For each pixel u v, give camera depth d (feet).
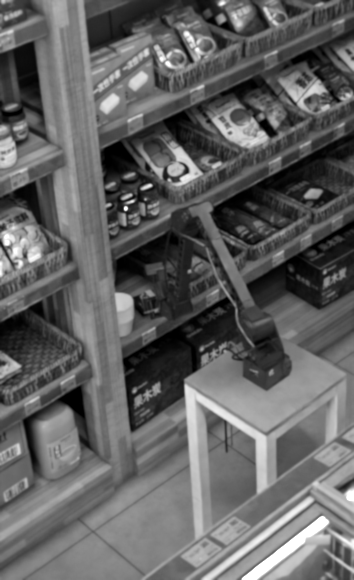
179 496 13.236
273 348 10.478
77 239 11.435
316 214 14.165
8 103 10.964
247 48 12.160
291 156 13.278
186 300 11.849
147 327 12.846
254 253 13.654
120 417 12.935
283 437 13.906
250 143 13.162
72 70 10.452
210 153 13.240
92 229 11.441
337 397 10.676
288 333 14.819
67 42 10.284
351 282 15.359
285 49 12.456
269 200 14.573
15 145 11.016
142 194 12.040
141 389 13.320
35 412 12.681
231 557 9.029
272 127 13.415
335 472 9.610
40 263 11.338
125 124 11.311
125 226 12.037
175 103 11.659
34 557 12.638
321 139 13.530
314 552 9.687
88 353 12.324
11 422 11.930
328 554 9.761
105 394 12.599
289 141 13.222
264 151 12.994
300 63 13.950
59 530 12.925
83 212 11.264
